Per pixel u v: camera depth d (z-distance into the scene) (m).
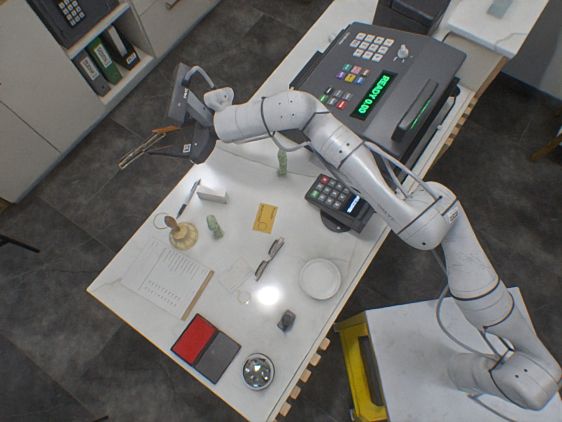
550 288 1.888
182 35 2.444
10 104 1.659
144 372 1.765
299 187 1.109
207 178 1.121
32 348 1.806
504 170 2.117
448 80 0.997
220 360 0.942
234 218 1.077
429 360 1.043
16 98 1.667
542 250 1.955
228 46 2.442
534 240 1.974
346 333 1.609
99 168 2.139
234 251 1.043
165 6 2.101
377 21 1.285
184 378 1.754
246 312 0.985
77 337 1.822
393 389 1.018
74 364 1.780
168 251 1.042
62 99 1.866
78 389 1.743
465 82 1.212
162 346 0.958
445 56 1.023
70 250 1.973
